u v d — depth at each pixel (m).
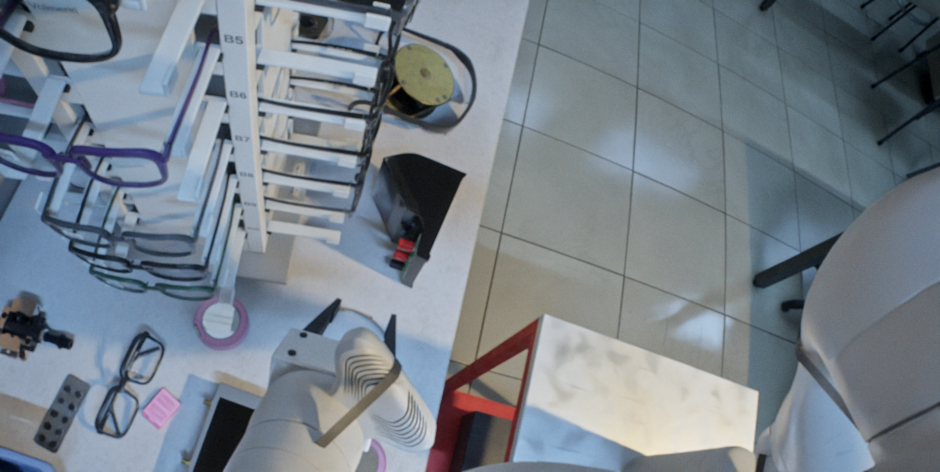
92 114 0.375
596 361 0.793
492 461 1.226
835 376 0.168
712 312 1.922
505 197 1.778
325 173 0.713
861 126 2.637
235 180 0.475
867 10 3.047
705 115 2.193
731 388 0.856
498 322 1.665
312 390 0.330
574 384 0.774
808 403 0.256
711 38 2.378
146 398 0.585
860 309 0.145
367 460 0.626
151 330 0.604
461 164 0.775
